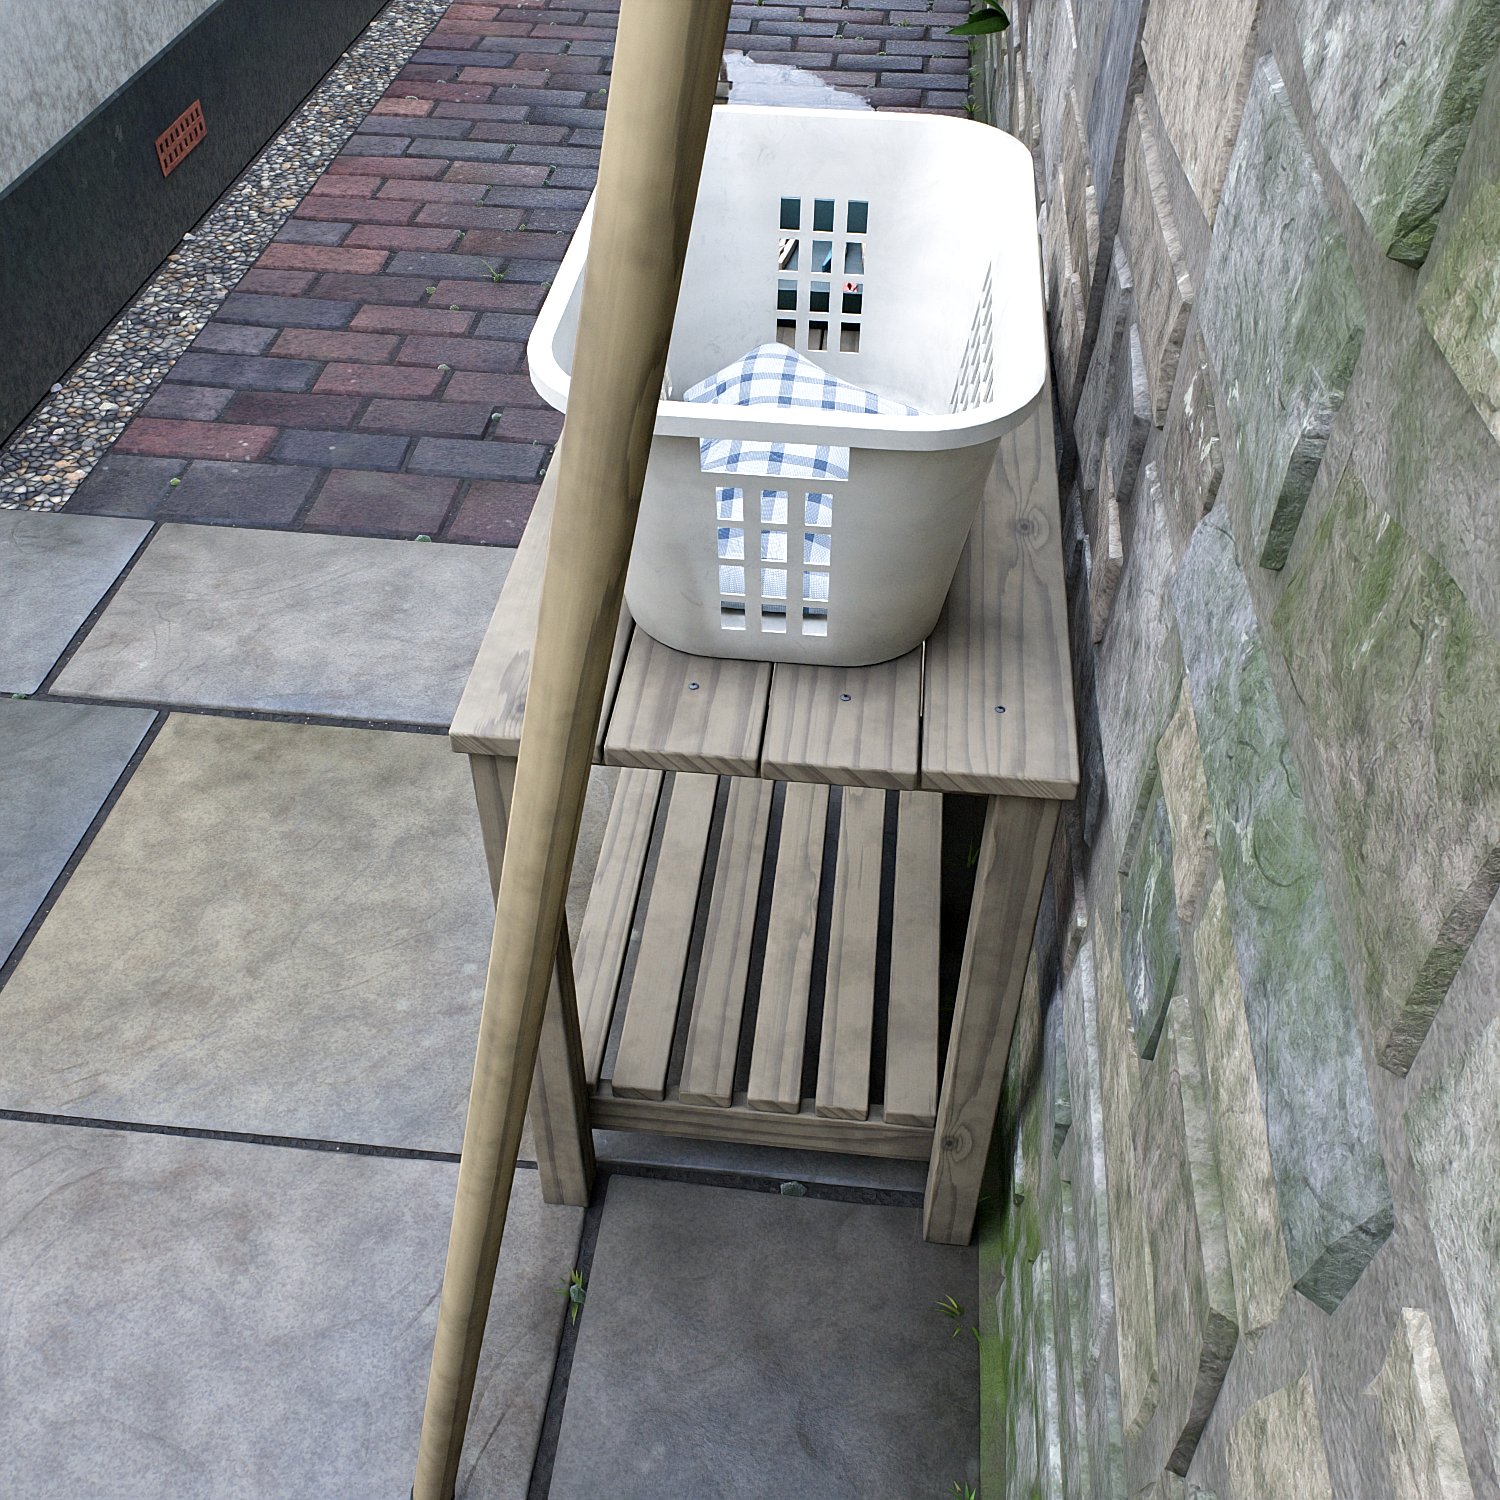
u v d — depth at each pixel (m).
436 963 1.633
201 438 2.400
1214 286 0.765
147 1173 1.445
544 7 3.944
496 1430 1.271
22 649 2.014
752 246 1.260
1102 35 1.370
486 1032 0.748
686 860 1.557
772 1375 1.307
